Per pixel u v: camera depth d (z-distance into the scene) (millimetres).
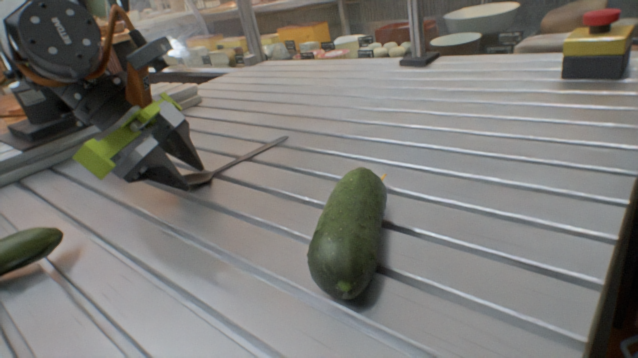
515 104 516
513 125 458
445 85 632
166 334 277
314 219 367
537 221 306
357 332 246
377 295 270
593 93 497
